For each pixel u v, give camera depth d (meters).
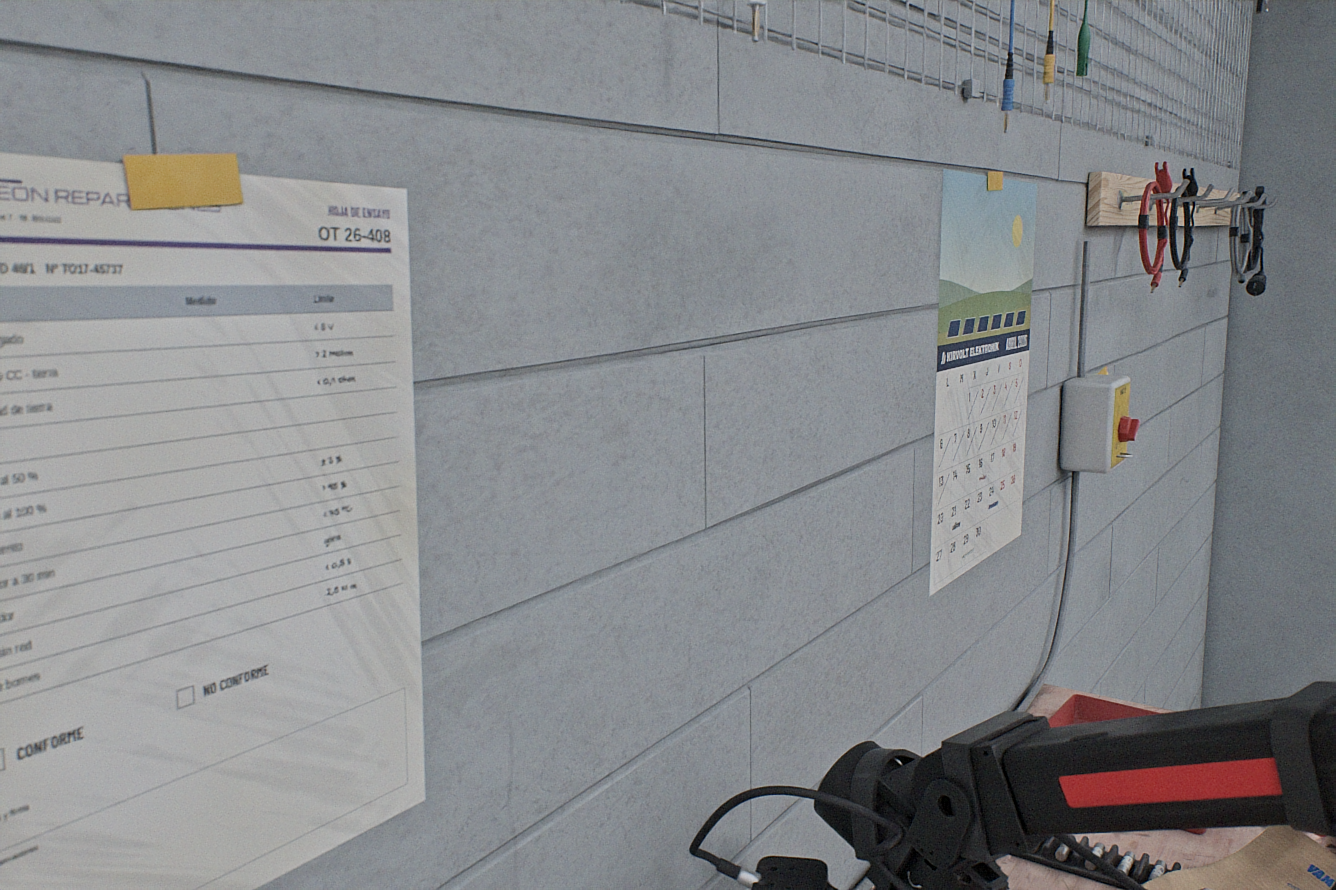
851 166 0.890
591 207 0.621
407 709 0.535
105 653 0.408
